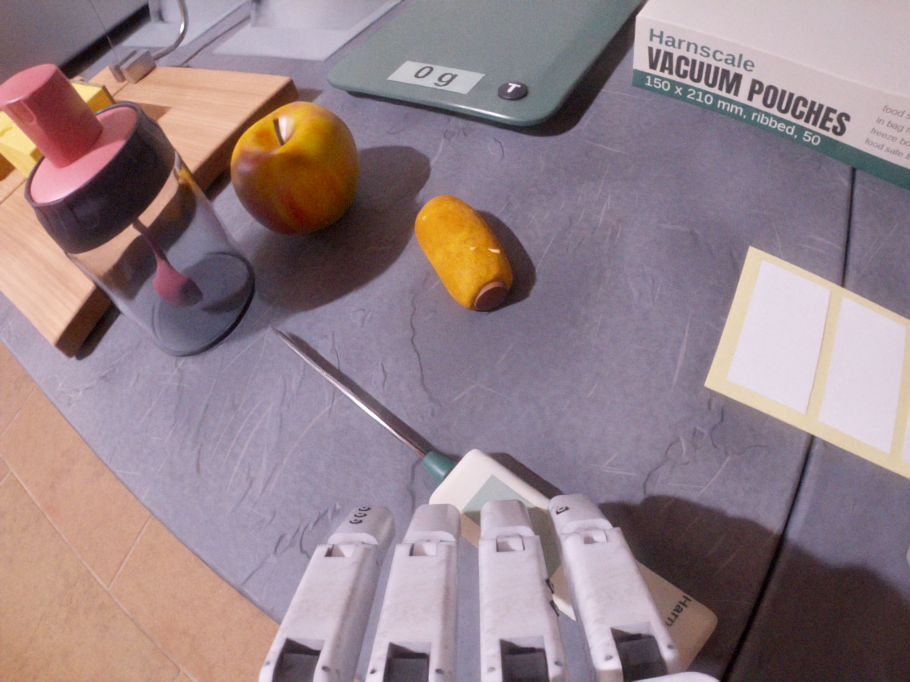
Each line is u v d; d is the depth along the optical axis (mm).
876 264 236
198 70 379
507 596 102
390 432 219
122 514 1153
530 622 93
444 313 254
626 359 230
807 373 212
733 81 277
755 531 187
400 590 106
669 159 286
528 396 228
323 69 381
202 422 242
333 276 273
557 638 89
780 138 288
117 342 275
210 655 968
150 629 1003
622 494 203
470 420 226
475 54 331
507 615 96
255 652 969
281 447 231
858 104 238
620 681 77
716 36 259
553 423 221
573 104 319
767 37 256
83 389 262
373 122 334
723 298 239
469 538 191
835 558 174
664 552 189
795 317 226
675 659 78
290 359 252
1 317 307
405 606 101
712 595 178
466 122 321
